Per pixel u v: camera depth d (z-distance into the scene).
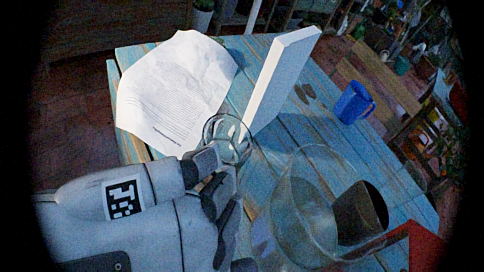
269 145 0.438
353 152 0.537
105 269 0.073
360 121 0.645
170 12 1.444
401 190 0.527
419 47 4.948
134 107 0.358
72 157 0.926
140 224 0.083
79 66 1.233
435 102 1.431
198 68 0.481
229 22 2.013
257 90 0.323
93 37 1.192
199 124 0.400
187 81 0.454
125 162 0.541
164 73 0.442
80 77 1.192
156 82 0.420
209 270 0.100
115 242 0.077
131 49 0.447
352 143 0.558
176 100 0.412
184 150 0.357
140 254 0.080
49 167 0.849
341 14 3.322
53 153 0.892
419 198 0.542
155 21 1.414
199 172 0.107
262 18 2.370
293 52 0.306
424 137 2.679
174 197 0.093
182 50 0.487
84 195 0.077
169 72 0.450
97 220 0.078
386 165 0.569
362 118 0.606
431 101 1.479
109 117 1.127
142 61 0.438
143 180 0.087
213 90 0.468
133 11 1.264
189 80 0.458
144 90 0.392
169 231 0.086
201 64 0.484
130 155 0.422
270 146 0.438
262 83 0.311
